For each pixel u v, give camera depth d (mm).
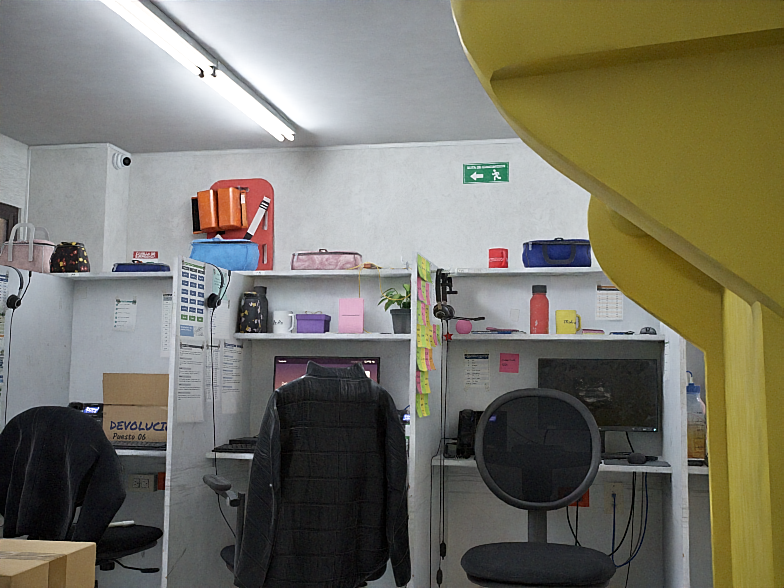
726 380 1030
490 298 3706
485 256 5744
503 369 3664
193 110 5262
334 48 4237
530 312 3524
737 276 376
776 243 370
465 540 3635
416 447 2988
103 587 3920
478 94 4896
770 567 380
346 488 2734
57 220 6029
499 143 5784
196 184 6181
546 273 3613
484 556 2667
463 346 3709
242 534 2774
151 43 4204
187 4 3756
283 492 2684
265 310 3811
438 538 3419
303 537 2693
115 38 4147
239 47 4241
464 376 3696
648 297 1090
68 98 5063
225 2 3731
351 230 5934
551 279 3664
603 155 394
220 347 3550
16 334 3665
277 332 3728
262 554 2650
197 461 3334
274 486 2616
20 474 3114
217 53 4324
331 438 2735
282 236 6024
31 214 6071
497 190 5768
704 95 384
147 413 3651
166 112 5309
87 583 1324
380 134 5729
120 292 4033
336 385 2765
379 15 3844
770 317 385
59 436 3106
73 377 4040
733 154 378
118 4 3663
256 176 6101
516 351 3665
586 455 2991
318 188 6006
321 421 2730
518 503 3000
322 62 4429
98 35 4113
